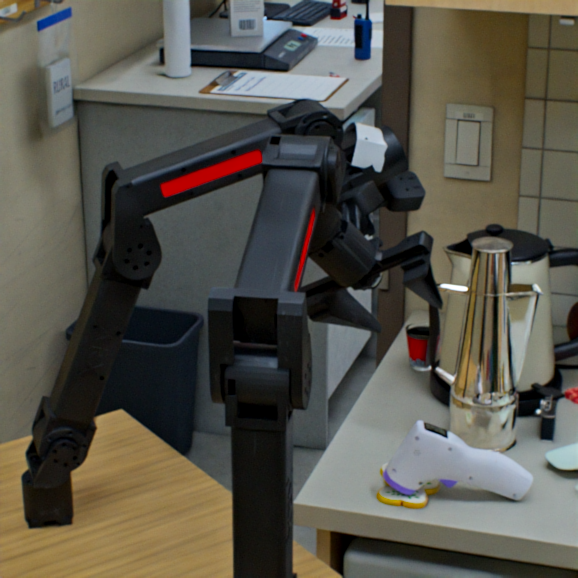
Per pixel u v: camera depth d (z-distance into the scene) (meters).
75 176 3.719
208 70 3.781
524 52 2.131
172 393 3.640
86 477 1.937
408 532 1.753
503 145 2.193
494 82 2.161
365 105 4.071
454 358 2.006
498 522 1.740
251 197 3.622
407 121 2.212
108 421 2.084
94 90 3.621
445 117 2.204
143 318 3.795
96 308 1.736
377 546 1.849
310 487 1.819
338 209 1.627
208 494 1.895
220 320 1.322
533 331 1.970
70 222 3.722
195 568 1.736
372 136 1.763
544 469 1.856
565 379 2.095
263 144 1.718
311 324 3.702
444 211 2.260
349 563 1.838
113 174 1.749
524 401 1.982
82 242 3.804
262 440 1.364
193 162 1.703
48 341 3.679
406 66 2.180
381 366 2.140
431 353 1.887
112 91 3.607
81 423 1.788
